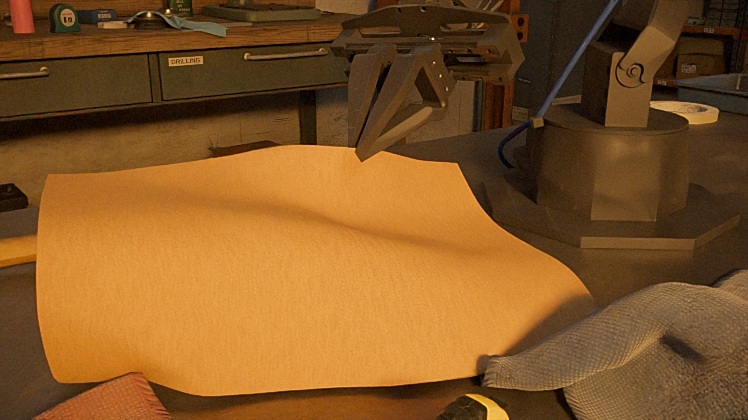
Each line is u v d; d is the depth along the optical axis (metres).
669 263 0.504
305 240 0.361
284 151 0.460
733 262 0.506
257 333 0.340
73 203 0.358
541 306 0.394
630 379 0.339
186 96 1.999
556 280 0.416
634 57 0.533
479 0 0.538
